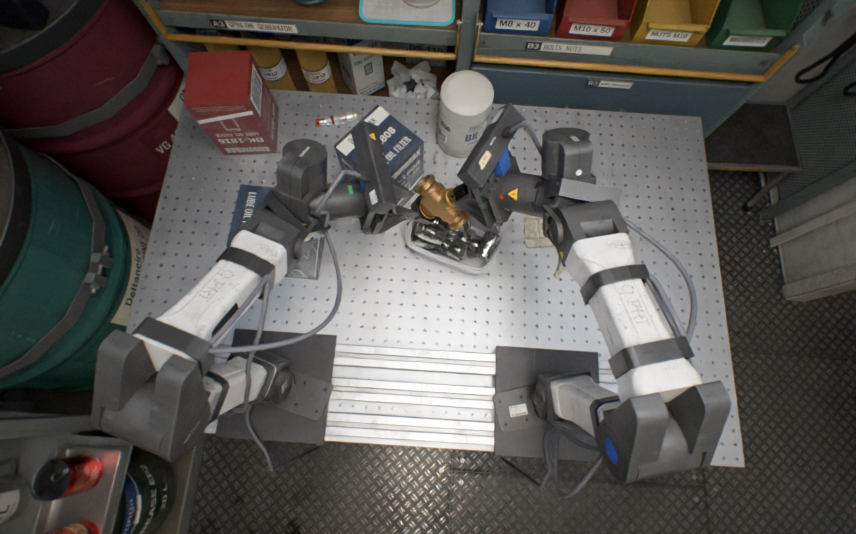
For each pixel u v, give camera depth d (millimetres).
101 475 1134
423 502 1565
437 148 1047
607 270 491
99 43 1067
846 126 1542
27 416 1181
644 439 421
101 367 434
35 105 1078
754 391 1692
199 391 460
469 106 880
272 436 822
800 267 1733
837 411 1678
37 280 920
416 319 934
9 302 879
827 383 1706
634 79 1123
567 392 654
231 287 509
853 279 1509
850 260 1529
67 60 1032
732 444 877
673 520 1564
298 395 833
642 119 1080
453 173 1030
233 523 1536
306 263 852
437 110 1076
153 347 446
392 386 856
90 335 1110
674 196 1024
